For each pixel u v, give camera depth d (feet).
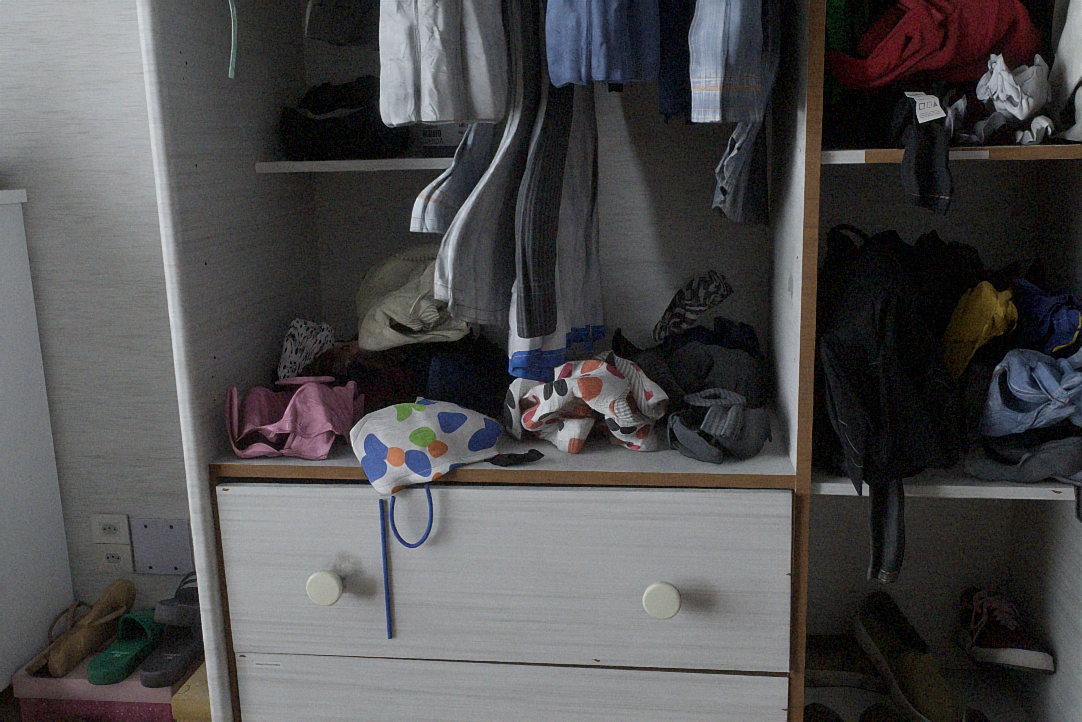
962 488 4.016
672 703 4.348
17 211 5.901
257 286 4.925
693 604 4.223
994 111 3.898
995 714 5.281
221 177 4.538
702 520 4.140
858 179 5.251
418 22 3.775
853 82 3.854
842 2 3.835
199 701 5.406
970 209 5.206
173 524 6.279
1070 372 3.843
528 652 4.377
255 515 4.420
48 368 6.196
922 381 3.938
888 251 4.014
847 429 3.863
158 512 6.302
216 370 4.496
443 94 3.793
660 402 4.431
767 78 3.980
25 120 5.875
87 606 6.272
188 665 5.806
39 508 6.113
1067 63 3.749
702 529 4.148
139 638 6.047
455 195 4.297
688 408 4.690
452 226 4.223
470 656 4.420
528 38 4.224
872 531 3.986
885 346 3.846
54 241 6.012
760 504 4.091
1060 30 3.919
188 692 5.489
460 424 4.398
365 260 5.714
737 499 4.100
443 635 4.417
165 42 4.044
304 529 4.401
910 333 3.927
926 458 3.873
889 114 3.950
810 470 4.058
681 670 4.332
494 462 4.283
